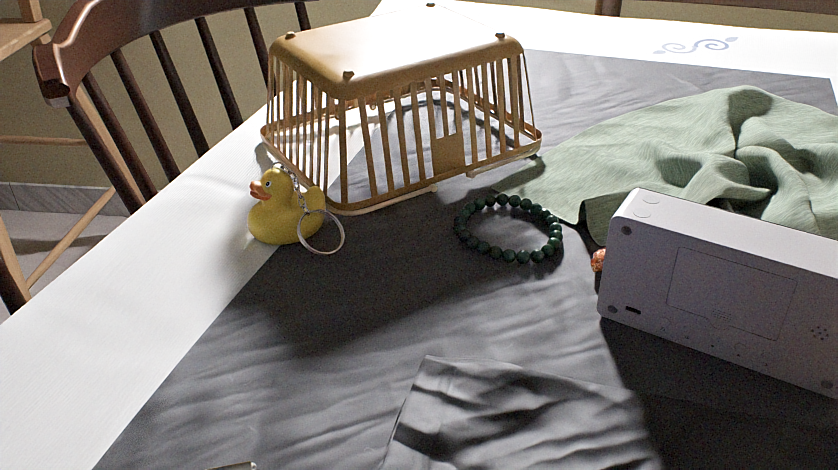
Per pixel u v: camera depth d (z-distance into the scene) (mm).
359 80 427
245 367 353
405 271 414
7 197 1858
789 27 1388
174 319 384
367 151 440
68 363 356
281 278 410
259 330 375
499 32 477
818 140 522
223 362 356
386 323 378
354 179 499
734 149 515
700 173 434
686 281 340
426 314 383
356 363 354
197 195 473
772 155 449
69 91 642
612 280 363
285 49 477
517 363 352
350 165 515
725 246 320
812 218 398
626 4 1402
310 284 405
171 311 390
